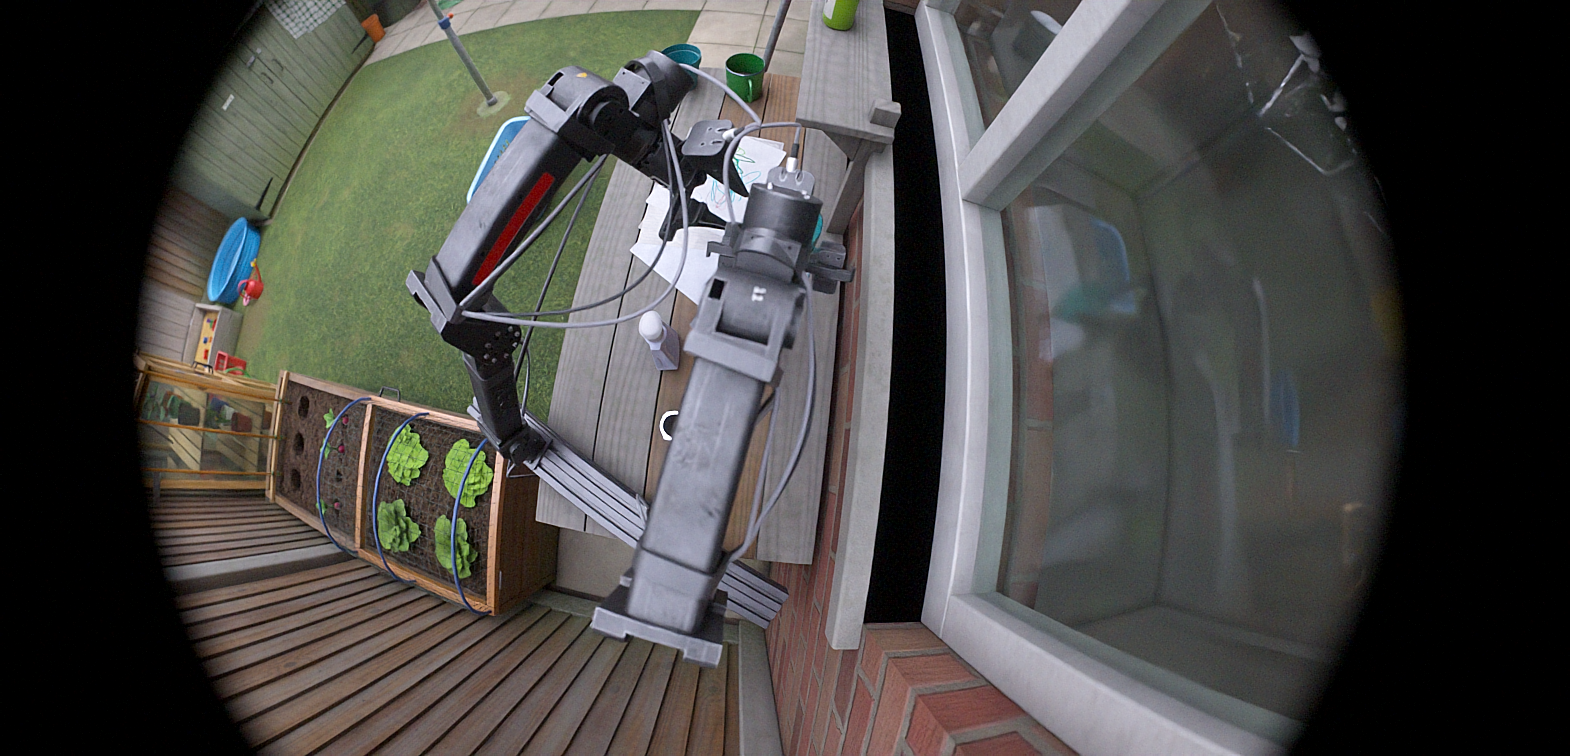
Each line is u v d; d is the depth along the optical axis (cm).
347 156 165.3
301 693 30.5
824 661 54.7
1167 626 74.6
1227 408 82.5
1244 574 62.1
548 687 77.0
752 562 148.0
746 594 63.9
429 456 105.4
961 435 43.4
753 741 69.4
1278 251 59.8
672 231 42.1
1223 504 77.9
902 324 50.4
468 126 174.3
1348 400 36.0
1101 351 109.9
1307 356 51.3
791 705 69.9
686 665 106.6
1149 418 107.7
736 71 84.7
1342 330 38.2
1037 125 32.0
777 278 30.7
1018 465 48.4
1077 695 17.6
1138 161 108.8
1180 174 98.8
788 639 87.3
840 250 42.6
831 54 52.2
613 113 28.3
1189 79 64.1
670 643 21.1
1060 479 100.5
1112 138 104.5
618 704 78.4
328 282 149.4
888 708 30.5
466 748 44.9
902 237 52.8
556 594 135.6
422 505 101.8
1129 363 110.6
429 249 158.9
